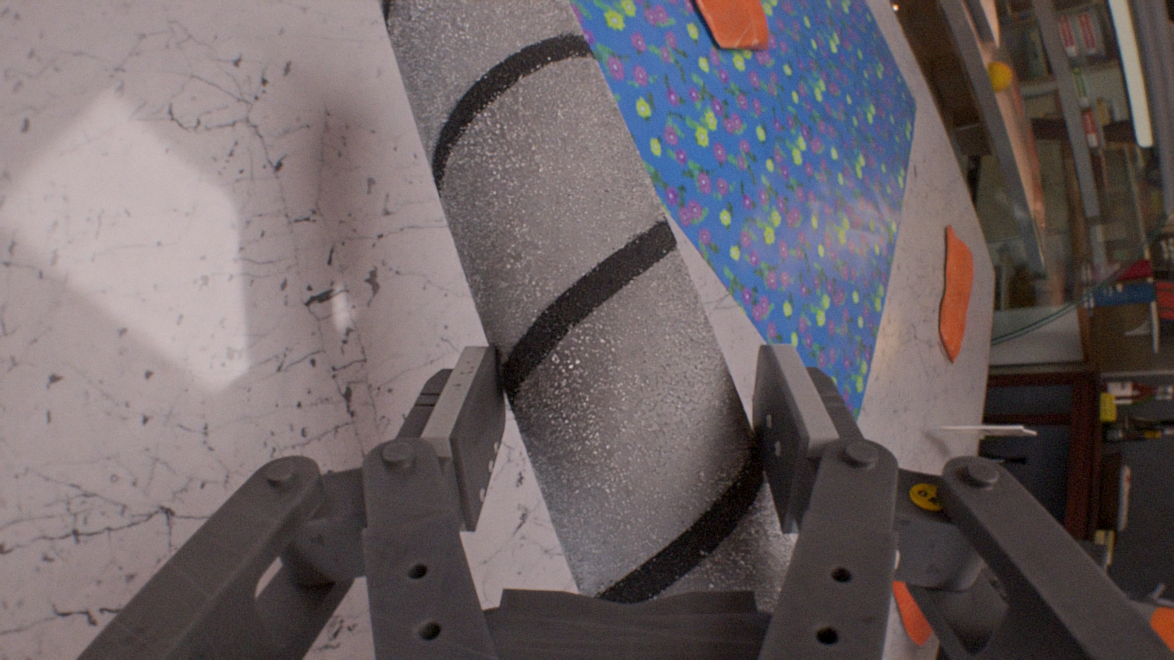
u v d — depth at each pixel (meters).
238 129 0.199
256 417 0.201
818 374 0.122
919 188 0.706
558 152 0.125
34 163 0.152
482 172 0.127
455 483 0.105
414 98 0.143
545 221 0.122
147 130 0.177
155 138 0.179
